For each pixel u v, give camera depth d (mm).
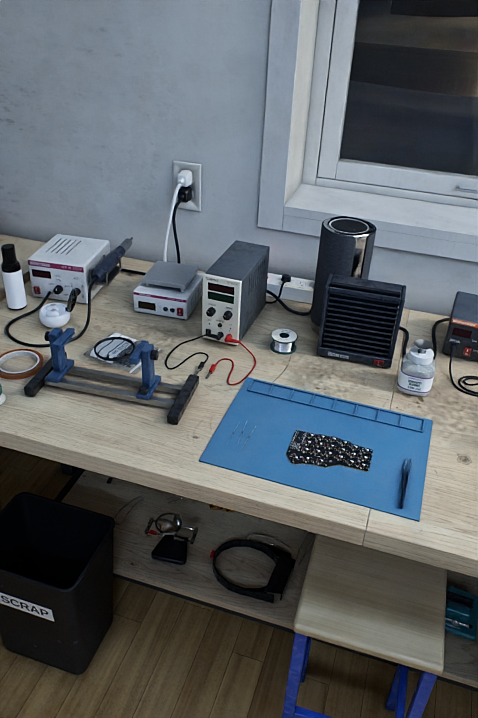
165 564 1622
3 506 1970
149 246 1626
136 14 1341
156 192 1541
